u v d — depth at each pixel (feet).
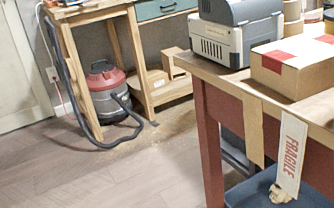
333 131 1.232
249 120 1.738
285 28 2.176
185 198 4.706
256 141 1.755
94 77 6.517
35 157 6.339
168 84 7.159
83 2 4.958
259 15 1.805
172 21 8.415
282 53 1.574
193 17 2.153
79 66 5.641
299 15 2.191
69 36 5.352
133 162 5.691
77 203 4.959
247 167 4.082
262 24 1.838
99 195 5.051
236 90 1.761
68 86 5.289
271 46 1.693
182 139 6.107
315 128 1.309
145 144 6.150
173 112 7.138
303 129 1.374
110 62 7.997
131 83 7.552
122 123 7.049
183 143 5.981
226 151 4.447
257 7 1.784
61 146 6.568
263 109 1.597
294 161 1.508
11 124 7.429
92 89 6.514
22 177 5.789
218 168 2.816
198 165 5.338
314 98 1.486
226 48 1.882
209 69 2.014
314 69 1.441
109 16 5.596
